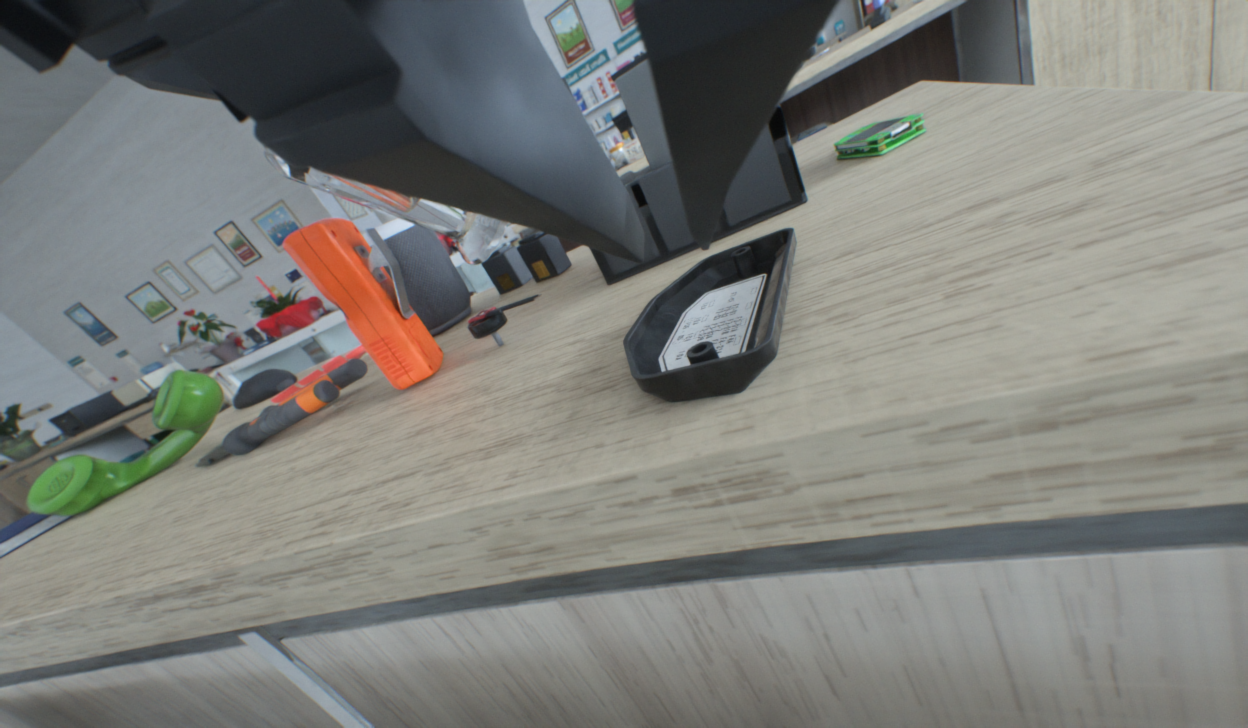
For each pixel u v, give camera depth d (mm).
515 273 569
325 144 74
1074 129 215
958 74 2377
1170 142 171
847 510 136
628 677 232
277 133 75
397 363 360
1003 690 176
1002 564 150
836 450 127
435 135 73
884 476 127
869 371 136
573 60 7354
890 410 119
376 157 76
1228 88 1764
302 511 251
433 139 73
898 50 2377
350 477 263
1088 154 190
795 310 189
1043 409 110
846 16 6454
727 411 150
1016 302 134
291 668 304
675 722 241
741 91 66
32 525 555
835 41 6173
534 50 101
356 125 70
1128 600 146
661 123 320
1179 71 1764
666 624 205
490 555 185
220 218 6934
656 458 146
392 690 296
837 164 360
